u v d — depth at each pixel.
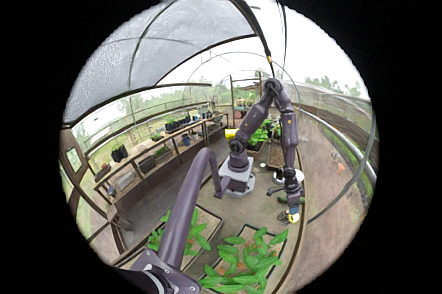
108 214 0.497
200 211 0.428
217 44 0.454
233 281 0.089
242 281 0.081
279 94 0.215
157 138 1.636
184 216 0.076
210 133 2.982
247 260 0.159
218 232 0.358
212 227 0.349
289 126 0.228
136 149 1.412
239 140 0.411
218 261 0.198
